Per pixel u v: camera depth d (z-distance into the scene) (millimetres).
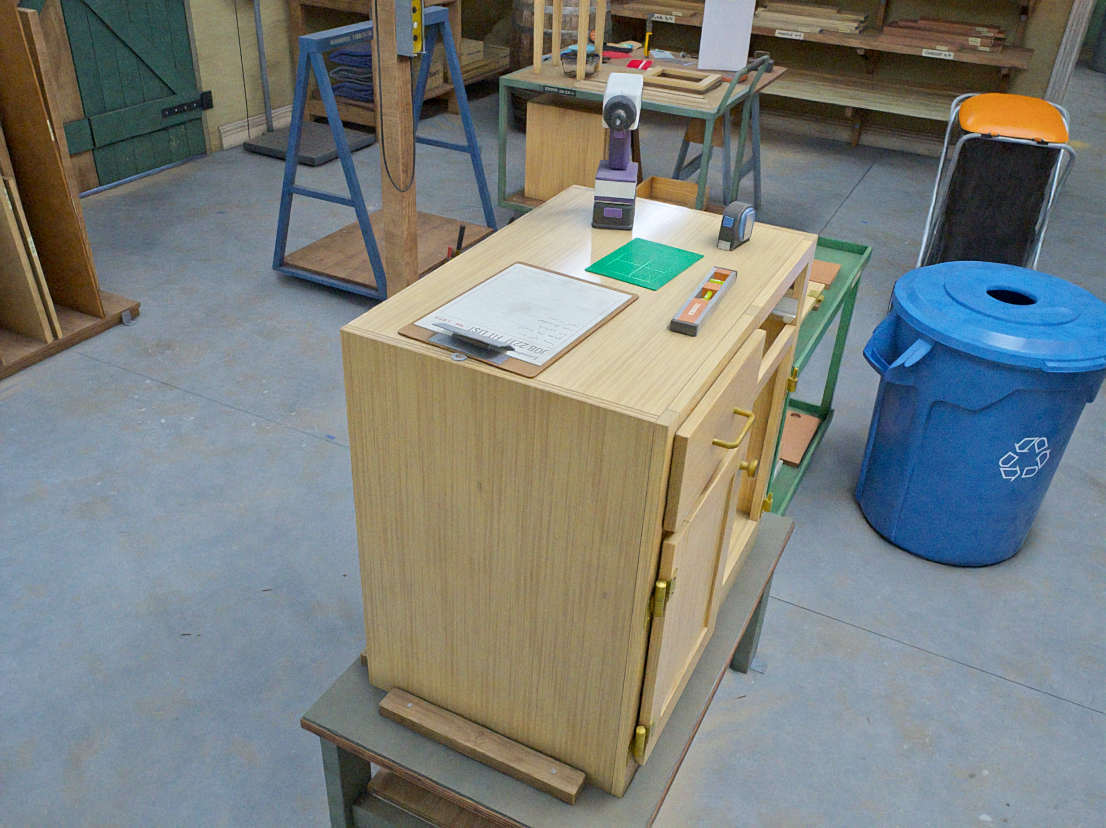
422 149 5904
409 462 1416
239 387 3406
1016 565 2760
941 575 2708
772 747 2174
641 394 1236
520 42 5979
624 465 1233
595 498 1282
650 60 4907
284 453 3072
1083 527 2929
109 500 2827
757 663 2385
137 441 3092
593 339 1361
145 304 3930
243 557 2640
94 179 5001
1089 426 3441
